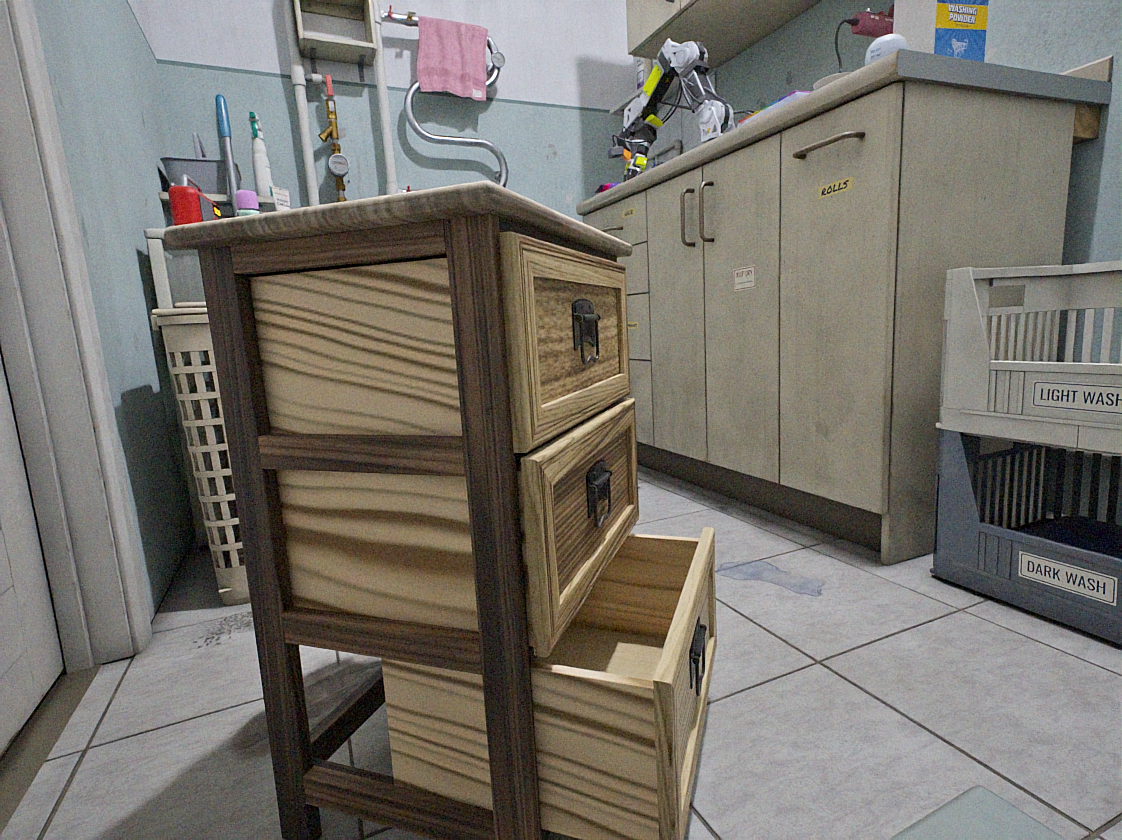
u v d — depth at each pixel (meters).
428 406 0.469
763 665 0.822
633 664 0.708
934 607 0.954
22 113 0.820
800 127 1.151
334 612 0.532
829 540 1.246
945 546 1.020
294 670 0.552
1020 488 1.141
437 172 2.347
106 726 0.780
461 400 0.437
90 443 0.892
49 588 0.888
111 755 0.725
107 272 1.071
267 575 0.536
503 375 0.425
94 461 0.897
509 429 0.435
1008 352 1.076
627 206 1.744
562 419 0.503
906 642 0.860
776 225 1.232
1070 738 0.664
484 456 0.438
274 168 2.117
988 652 0.827
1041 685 0.754
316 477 0.521
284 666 0.547
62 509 0.880
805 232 1.167
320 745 0.613
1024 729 0.680
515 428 0.437
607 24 2.567
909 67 0.960
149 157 1.596
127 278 1.200
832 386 1.150
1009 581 0.934
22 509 0.836
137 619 0.956
